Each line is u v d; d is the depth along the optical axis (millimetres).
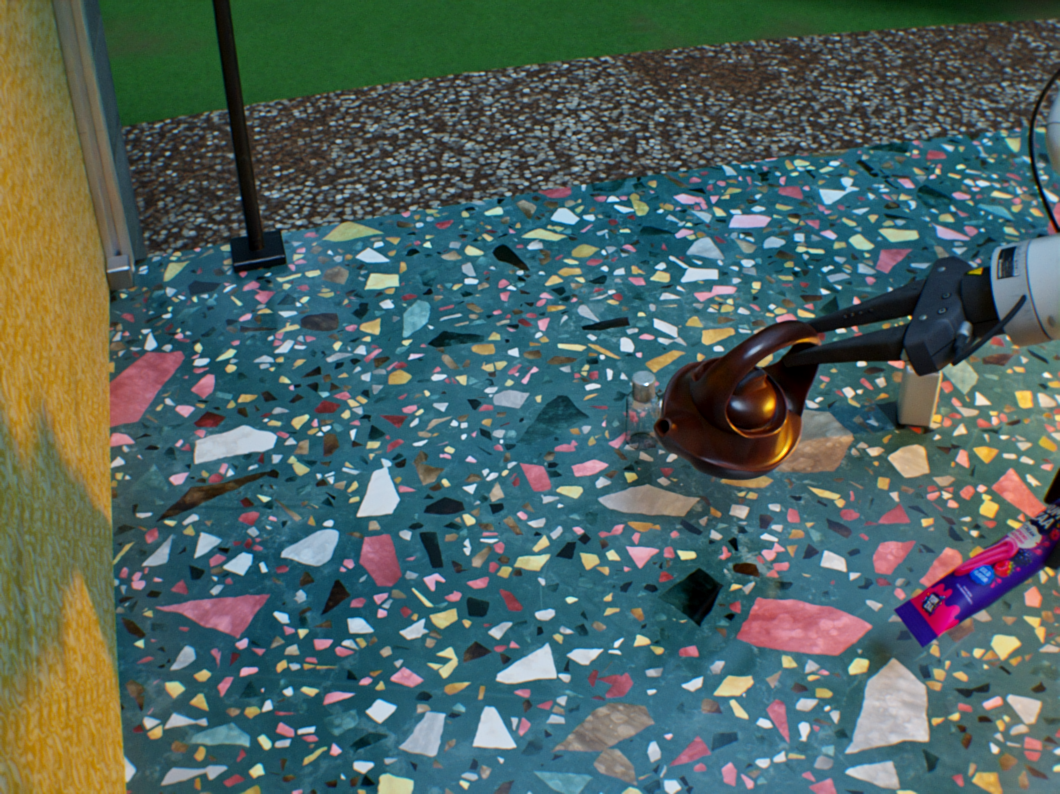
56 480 896
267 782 918
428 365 1308
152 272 1463
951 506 1125
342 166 3396
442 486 1167
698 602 1049
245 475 1185
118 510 1151
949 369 1280
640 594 1058
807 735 938
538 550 1101
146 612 1052
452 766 929
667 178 1594
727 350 1314
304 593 1068
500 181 3302
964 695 959
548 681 990
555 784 914
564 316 1368
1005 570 911
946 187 1570
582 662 1003
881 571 1067
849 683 975
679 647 1012
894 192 1560
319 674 999
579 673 995
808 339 1010
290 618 1046
